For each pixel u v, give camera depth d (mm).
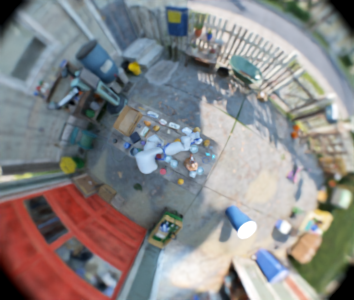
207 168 1098
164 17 1163
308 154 1664
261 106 1847
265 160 1794
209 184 1862
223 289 1582
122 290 469
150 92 2019
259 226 1708
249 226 1093
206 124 1915
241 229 1121
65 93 1127
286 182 1710
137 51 1731
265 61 1159
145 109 1172
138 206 1928
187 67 1998
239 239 1729
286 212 1650
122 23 1126
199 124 1923
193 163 846
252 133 1843
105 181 1997
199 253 1777
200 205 1852
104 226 1342
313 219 881
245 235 1086
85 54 826
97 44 876
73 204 1269
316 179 1578
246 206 1777
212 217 1820
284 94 1428
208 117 1918
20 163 674
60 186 1328
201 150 1110
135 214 1923
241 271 1186
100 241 1024
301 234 1489
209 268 1716
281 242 1574
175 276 1752
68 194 1355
